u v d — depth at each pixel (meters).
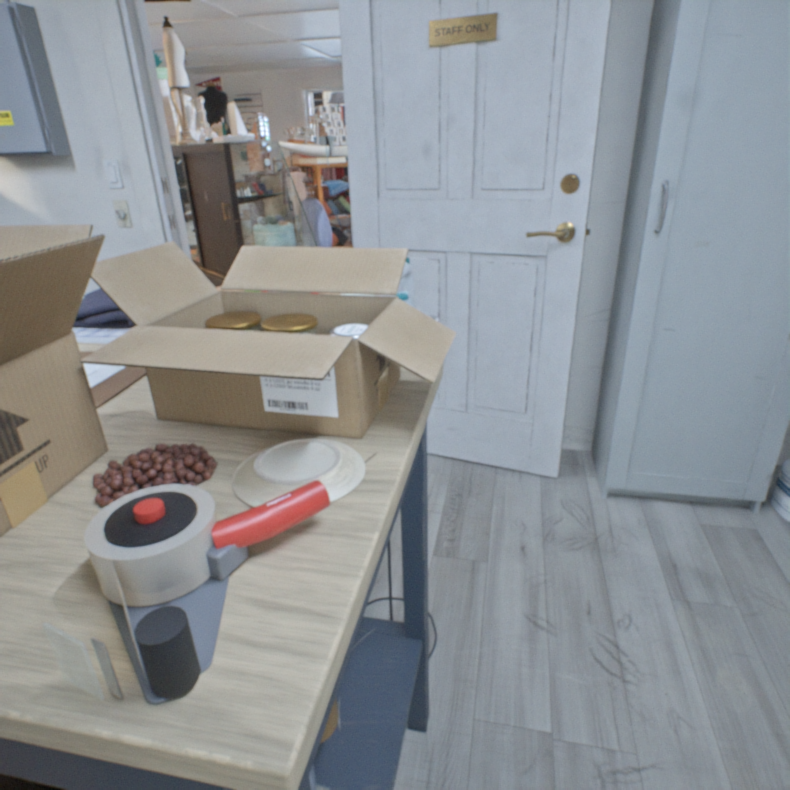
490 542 1.862
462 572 1.736
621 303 1.922
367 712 0.997
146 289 0.757
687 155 1.543
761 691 1.336
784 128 1.472
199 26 4.830
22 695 0.376
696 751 1.210
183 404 0.736
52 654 0.407
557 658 1.438
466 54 1.717
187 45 5.674
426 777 1.177
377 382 0.740
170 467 0.604
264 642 0.411
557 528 1.919
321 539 0.517
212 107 7.688
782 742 1.223
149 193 2.310
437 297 2.089
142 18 2.130
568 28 1.583
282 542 0.515
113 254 2.487
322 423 0.694
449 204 1.924
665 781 1.156
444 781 1.168
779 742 1.223
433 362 0.686
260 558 0.496
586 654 1.446
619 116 1.865
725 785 1.145
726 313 1.695
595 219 2.014
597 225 2.021
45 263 0.490
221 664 0.395
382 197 2.026
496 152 1.800
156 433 0.723
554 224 1.810
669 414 1.867
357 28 1.816
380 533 0.531
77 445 0.629
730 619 1.537
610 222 2.008
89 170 2.342
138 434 0.721
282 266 0.891
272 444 0.687
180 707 0.365
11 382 0.537
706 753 1.206
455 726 1.278
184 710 0.363
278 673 0.387
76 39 2.127
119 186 2.338
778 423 1.796
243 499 0.576
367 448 0.671
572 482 2.174
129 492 0.574
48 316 0.549
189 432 0.722
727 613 1.557
